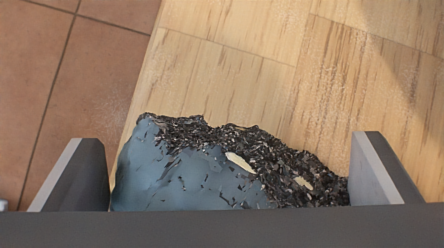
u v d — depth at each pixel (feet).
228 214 0.341
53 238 0.324
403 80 0.791
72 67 3.452
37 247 0.317
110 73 3.485
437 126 0.792
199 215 0.341
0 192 3.309
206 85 0.747
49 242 0.321
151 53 0.745
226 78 0.752
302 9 0.779
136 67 3.513
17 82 3.392
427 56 0.801
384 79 0.787
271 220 0.335
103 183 0.542
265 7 0.771
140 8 3.556
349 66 0.780
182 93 0.741
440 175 0.785
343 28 0.785
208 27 0.756
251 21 0.765
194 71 0.747
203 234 0.326
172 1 0.754
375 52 0.789
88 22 3.496
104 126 3.446
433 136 0.790
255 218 0.337
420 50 0.800
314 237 0.320
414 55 0.798
